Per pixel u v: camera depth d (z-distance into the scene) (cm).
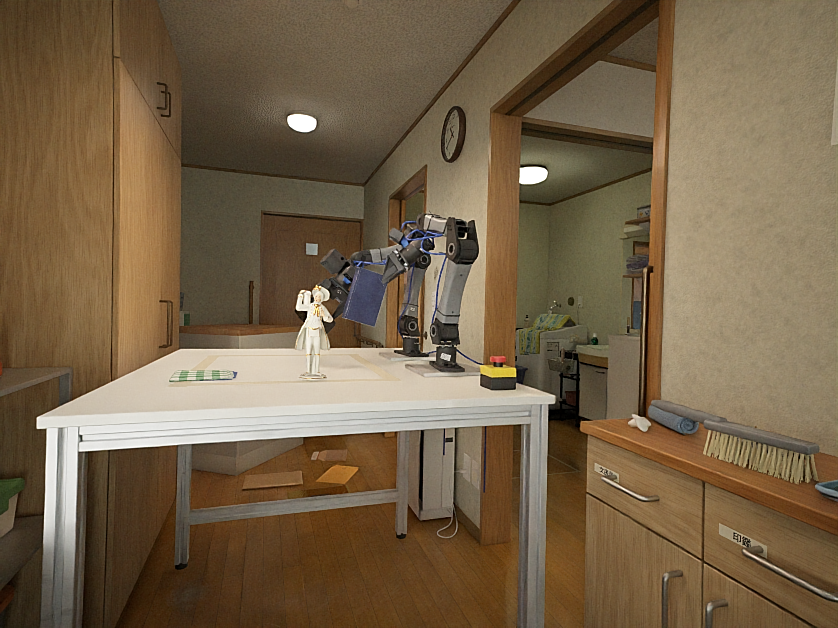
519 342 516.4
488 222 219.2
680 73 121.0
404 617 169.9
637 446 92.0
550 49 176.3
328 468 320.5
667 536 86.9
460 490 247.6
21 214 142.3
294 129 354.5
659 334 124.1
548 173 452.3
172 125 231.9
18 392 143.0
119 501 156.5
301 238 491.2
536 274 575.3
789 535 67.4
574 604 180.0
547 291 580.7
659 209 124.6
